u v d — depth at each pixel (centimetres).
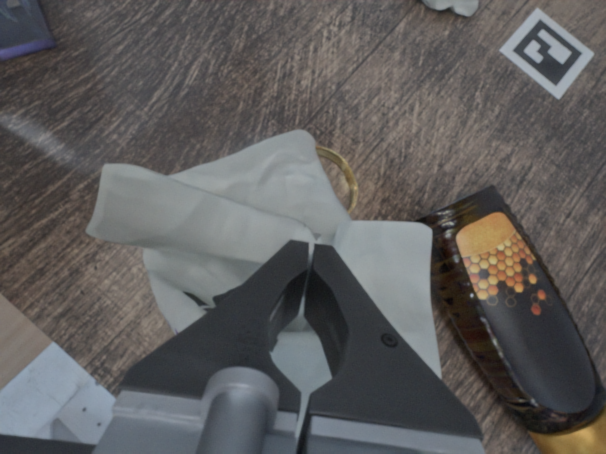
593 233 26.8
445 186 26.0
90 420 45.5
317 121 25.9
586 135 28.8
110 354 20.5
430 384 8.6
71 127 23.3
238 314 9.7
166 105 24.6
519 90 29.0
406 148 26.3
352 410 7.6
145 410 6.9
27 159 22.5
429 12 29.6
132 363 20.6
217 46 26.2
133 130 23.8
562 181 27.5
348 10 28.6
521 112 28.5
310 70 26.8
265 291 10.8
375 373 8.6
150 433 6.7
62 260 21.4
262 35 26.9
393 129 26.6
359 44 27.9
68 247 21.6
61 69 24.2
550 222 26.5
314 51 27.2
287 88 26.2
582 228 26.7
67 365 47.4
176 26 26.1
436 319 23.6
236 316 9.6
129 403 7.0
